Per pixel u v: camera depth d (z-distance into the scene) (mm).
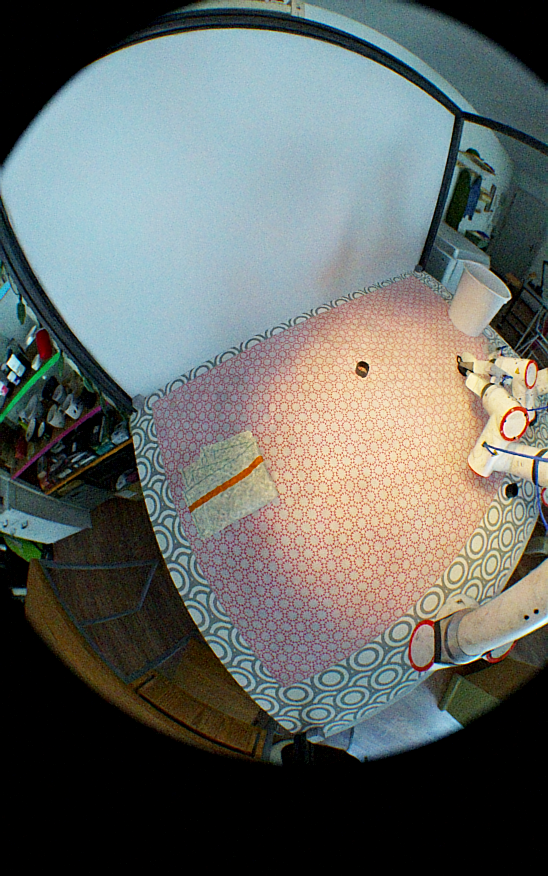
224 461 518
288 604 344
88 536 859
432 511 459
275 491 478
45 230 151
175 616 710
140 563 749
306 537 443
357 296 951
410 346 783
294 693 176
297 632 298
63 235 196
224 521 436
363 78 251
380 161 518
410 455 553
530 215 2048
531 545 744
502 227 2822
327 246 699
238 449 545
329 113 333
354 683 191
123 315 430
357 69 223
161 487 486
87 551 780
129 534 981
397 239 870
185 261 461
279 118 305
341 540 437
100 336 410
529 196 1825
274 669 226
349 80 253
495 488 463
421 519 451
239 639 274
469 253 1311
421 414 624
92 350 410
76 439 700
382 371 716
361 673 211
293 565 403
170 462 529
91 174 164
